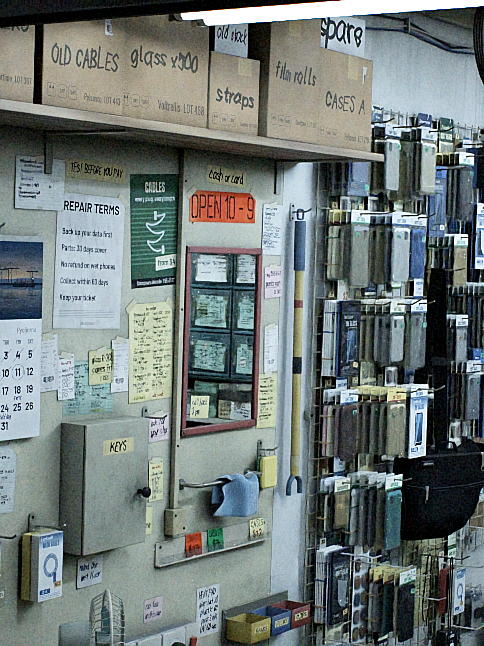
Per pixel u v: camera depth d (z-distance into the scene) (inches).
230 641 139.31
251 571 141.62
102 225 120.85
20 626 115.33
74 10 80.61
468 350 174.60
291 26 126.22
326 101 132.67
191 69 116.24
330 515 148.49
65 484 117.84
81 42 104.38
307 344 147.78
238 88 121.44
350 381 154.99
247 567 141.02
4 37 98.49
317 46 129.72
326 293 150.26
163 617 130.50
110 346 122.58
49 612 118.04
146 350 126.46
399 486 152.86
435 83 167.29
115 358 123.04
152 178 125.96
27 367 113.59
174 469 129.82
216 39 119.62
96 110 106.07
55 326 116.79
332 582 148.02
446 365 162.38
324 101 132.37
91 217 119.67
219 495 134.41
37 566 113.62
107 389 122.50
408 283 162.72
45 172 114.68
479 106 176.80
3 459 112.73
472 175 164.87
